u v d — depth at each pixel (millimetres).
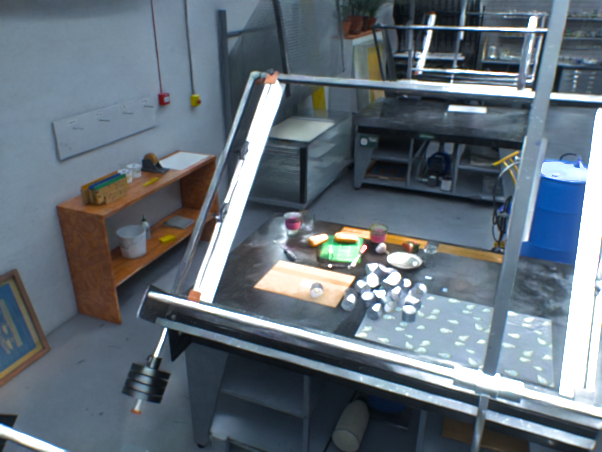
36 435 2816
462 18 7357
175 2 4286
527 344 2133
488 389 1617
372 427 2700
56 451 1397
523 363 2026
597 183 1984
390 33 10994
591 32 10205
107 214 3383
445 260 2776
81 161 3632
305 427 2378
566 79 10109
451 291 2497
